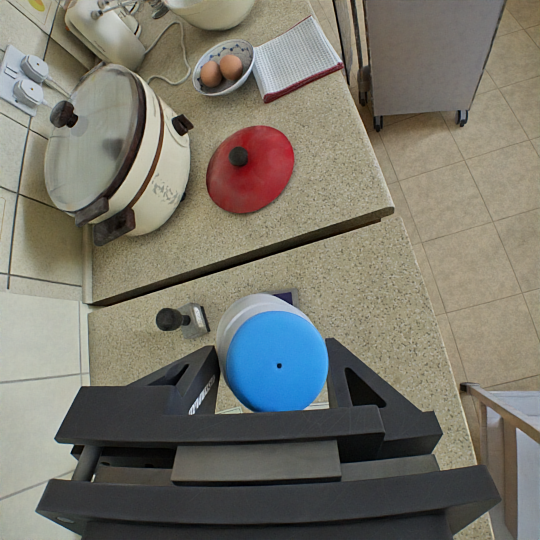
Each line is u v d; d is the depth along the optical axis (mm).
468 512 56
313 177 446
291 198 452
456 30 834
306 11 534
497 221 1121
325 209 428
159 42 681
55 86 603
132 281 528
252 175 457
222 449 68
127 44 627
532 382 959
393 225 389
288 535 53
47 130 561
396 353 354
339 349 119
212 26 556
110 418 74
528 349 988
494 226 1122
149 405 77
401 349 353
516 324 1021
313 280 411
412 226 1239
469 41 861
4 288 416
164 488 59
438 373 332
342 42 991
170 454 75
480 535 275
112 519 55
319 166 447
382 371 354
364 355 366
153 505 57
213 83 528
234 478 62
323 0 1715
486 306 1073
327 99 469
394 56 982
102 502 57
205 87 549
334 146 446
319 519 53
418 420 90
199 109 568
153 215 473
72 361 492
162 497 58
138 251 539
